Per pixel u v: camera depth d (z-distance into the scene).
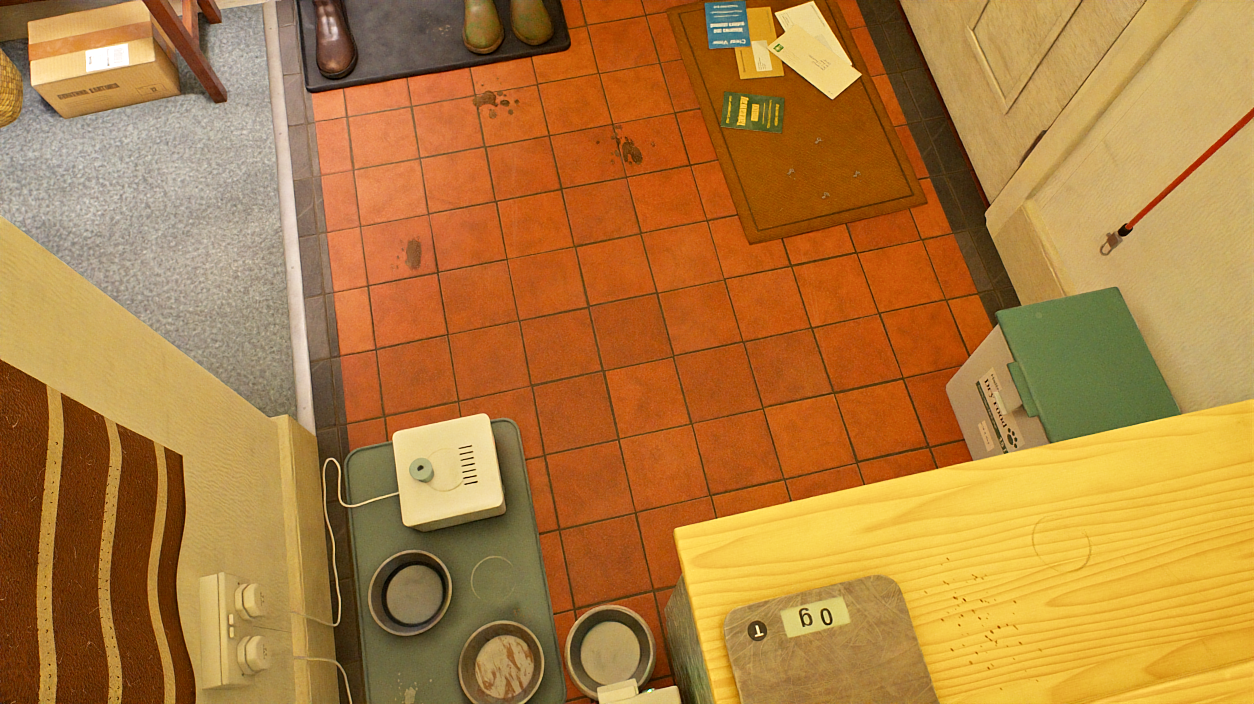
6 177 1.931
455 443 1.594
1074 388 1.406
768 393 1.754
